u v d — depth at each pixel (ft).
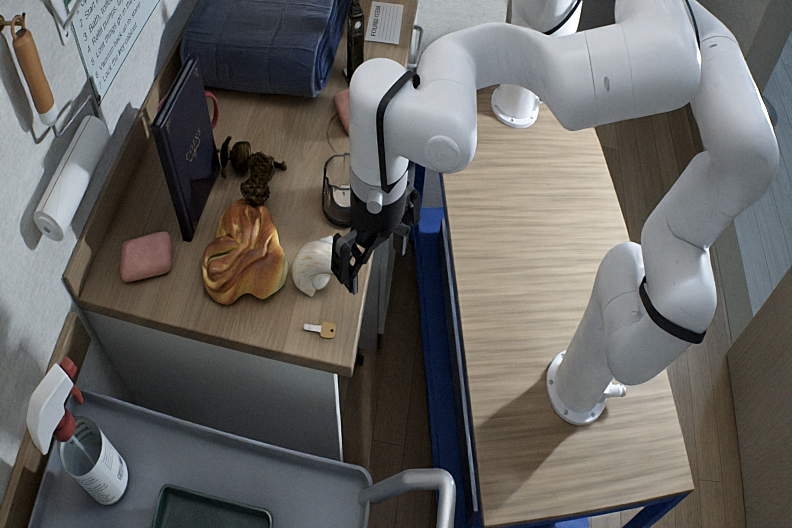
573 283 3.790
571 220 4.061
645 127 8.022
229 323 2.782
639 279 2.541
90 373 3.022
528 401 3.349
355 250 2.547
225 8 3.535
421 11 4.965
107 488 2.335
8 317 2.221
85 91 2.652
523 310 3.660
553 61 1.840
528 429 3.260
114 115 2.985
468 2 4.825
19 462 2.306
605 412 3.335
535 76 2.022
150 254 2.846
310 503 2.572
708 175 2.036
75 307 2.807
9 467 2.266
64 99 2.476
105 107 2.875
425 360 5.441
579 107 1.833
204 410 3.481
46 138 2.375
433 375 5.309
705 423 5.729
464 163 2.006
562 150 4.410
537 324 3.615
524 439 3.229
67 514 2.405
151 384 3.377
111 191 3.002
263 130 3.447
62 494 2.449
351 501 2.592
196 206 2.993
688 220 2.187
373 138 2.043
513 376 3.425
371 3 4.176
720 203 2.041
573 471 3.143
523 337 3.562
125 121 3.122
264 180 2.938
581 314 3.672
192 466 2.605
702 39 1.972
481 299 3.682
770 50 6.185
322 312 2.851
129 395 3.552
